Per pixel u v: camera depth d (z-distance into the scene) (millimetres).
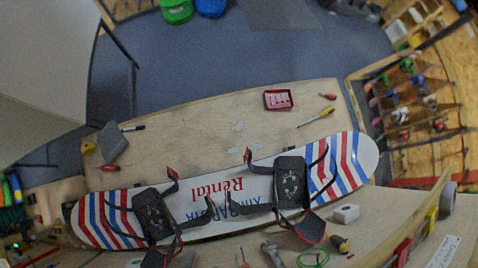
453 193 157
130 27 1721
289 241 523
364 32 1980
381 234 323
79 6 493
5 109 198
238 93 771
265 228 696
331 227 507
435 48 607
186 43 1726
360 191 698
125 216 607
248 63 1735
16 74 202
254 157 745
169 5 1366
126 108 1604
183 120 743
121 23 1695
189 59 1705
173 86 1662
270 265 414
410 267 147
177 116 743
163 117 739
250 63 1747
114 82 1626
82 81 662
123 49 1241
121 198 615
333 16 1948
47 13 266
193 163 727
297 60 1777
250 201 648
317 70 1783
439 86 732
